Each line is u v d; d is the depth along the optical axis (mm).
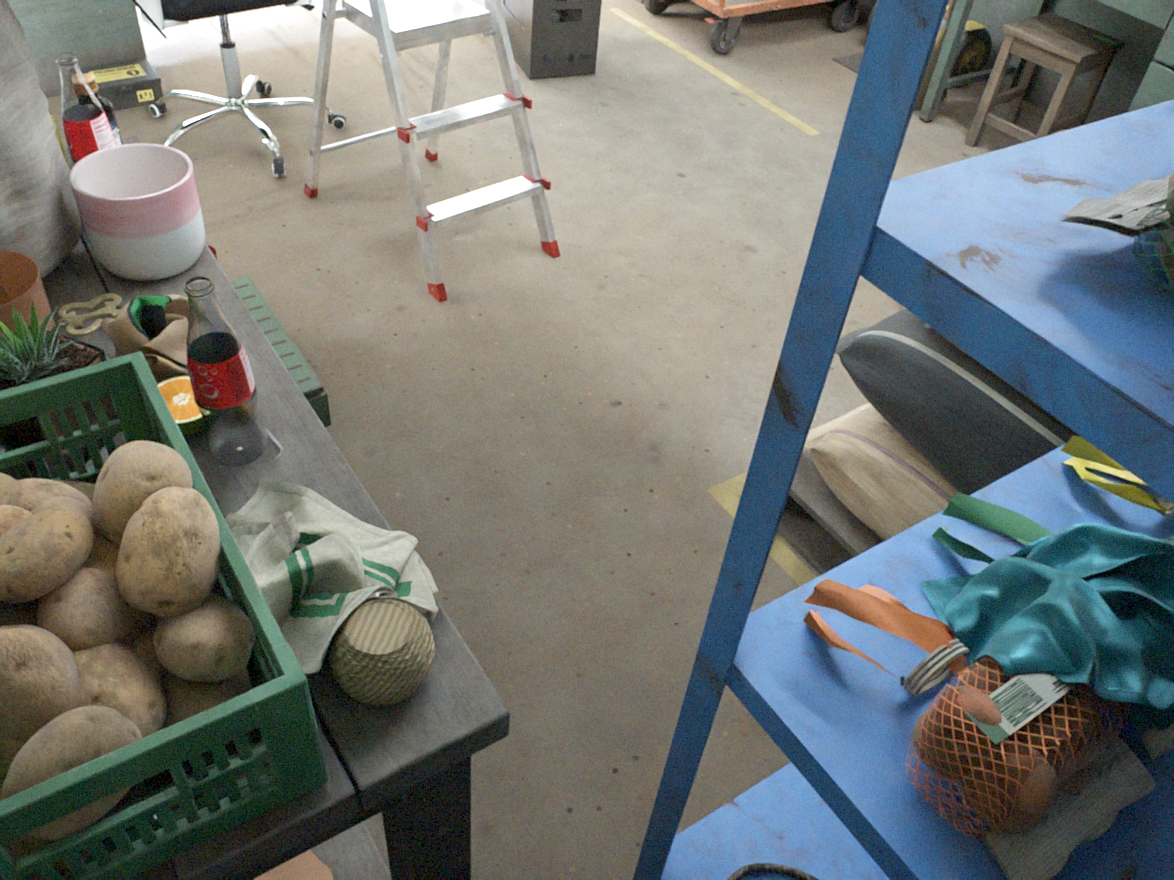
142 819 649
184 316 1110
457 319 2611
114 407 900
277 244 2799
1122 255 479
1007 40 3401
